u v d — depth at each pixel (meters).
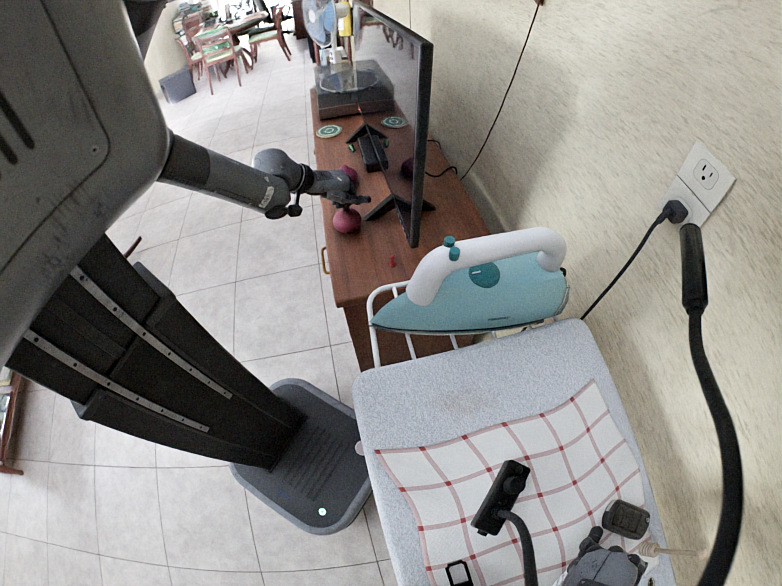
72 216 0.081
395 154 0.647
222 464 1.041
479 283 0.396
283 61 3.599
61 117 0.060
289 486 0.812
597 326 0.523
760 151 0.162
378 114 0.733
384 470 0.331
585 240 0.517
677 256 0.319
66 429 1.002
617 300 0.460
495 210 0.851
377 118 0.758
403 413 0.369
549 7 0.380
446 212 0.836
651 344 0.389
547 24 0.407
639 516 0.256
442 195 0.874
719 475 0.237
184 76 2.900
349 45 2.593
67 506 0.784
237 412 0.581
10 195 0.053
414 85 0.414
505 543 0.276
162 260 1.611
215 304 1.448
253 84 3.116
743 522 0.180
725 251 0.240
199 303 1.450
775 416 0.170
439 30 0.833
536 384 0.385
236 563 0.819
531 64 0.502
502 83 0.627
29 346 0.172
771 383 0.180
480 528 0.274
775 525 0.136
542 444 0.340
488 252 0.350
